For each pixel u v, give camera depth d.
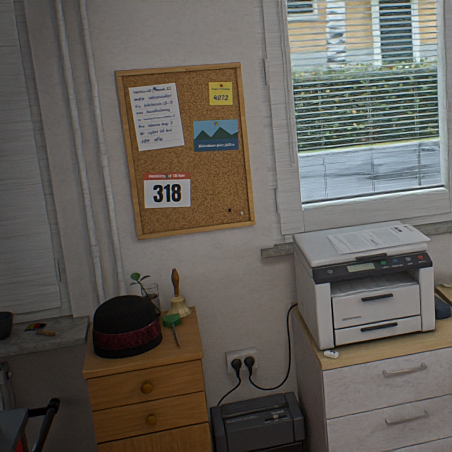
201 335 2.716
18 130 2.408
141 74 2.450
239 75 2.542
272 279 2.750
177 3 2.452
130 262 2.585
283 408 2.691
